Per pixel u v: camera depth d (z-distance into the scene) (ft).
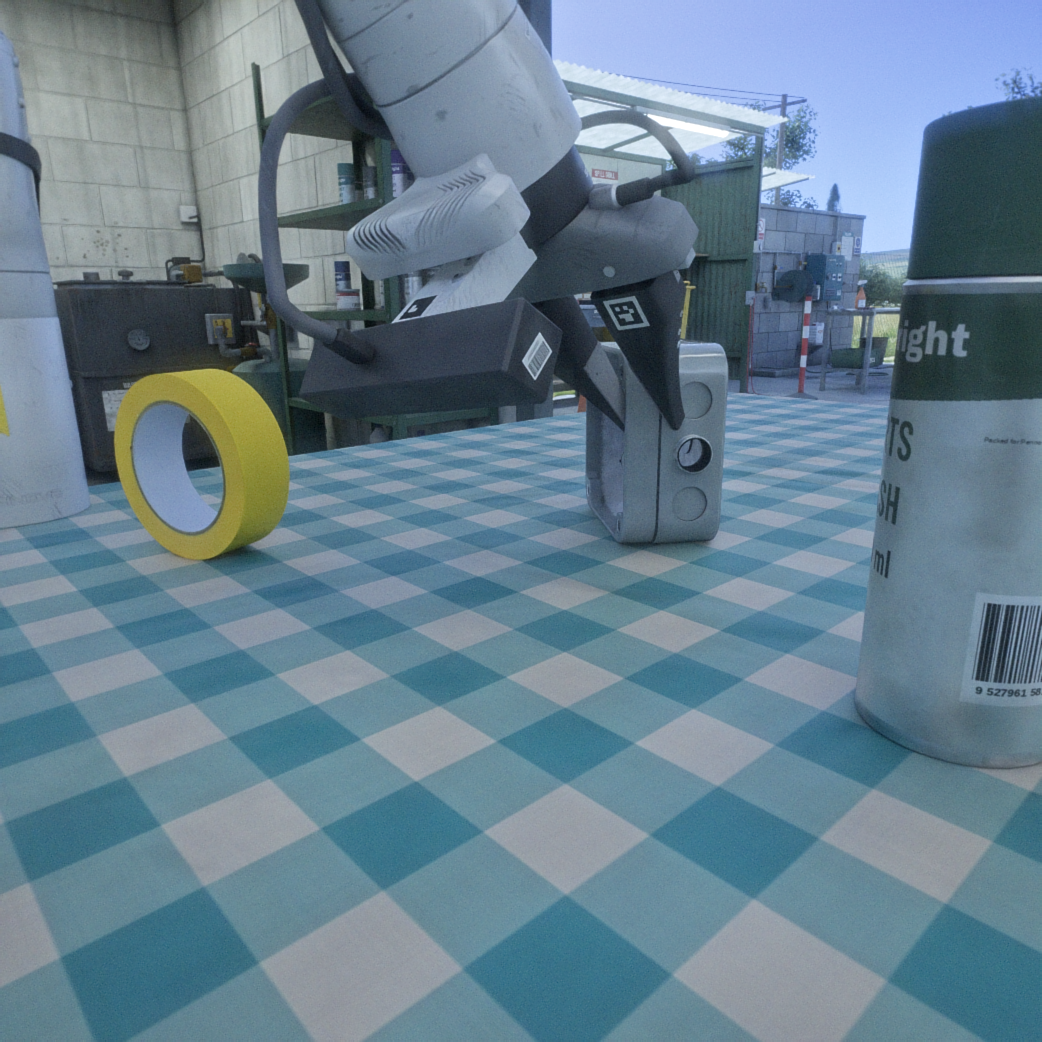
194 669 1.082
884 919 0.632
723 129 21.317
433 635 1.181
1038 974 0.579
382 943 0.616
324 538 1.674
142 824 0.761
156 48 14.728
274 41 12.173
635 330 1.241
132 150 14.801
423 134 1.020
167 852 0.721
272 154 1.005
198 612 1.282
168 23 14.779
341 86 1.023
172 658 1.117
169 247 15.565
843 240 33.782
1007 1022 0.542
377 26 0.929
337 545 1.624
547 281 1.217
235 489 1.435
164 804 0.791
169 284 13.604
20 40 13.369
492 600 1.315
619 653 1.113
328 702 0.988
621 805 0.779
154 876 0.691
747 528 1.703
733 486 2.081
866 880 0.675
